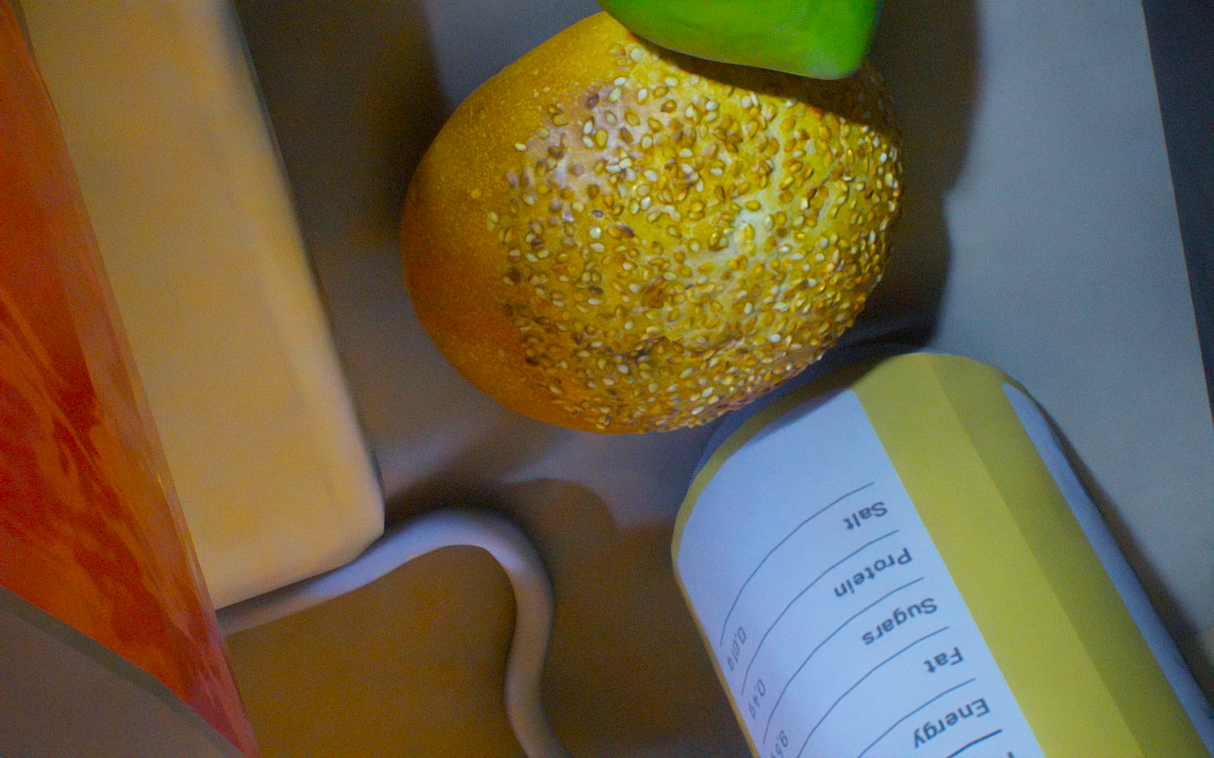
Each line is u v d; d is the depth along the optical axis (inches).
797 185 18.46
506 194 18.39
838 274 18.98
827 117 18.54
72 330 11.81
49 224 12.37
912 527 19.90
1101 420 22.68
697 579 21.07
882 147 18.94
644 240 18.33
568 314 18.60
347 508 17.53
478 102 18.55
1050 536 19.96
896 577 19.70
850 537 20.01
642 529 22.00
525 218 18.37
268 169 15.91
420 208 18.81
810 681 19.75
